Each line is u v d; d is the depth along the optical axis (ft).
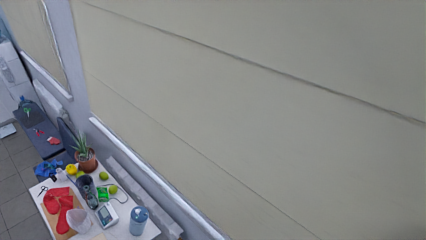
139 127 2.455
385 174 0.856
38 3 2.754
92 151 3.422
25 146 7.782
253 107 1.167
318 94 0.895
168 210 3.287
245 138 1.323
